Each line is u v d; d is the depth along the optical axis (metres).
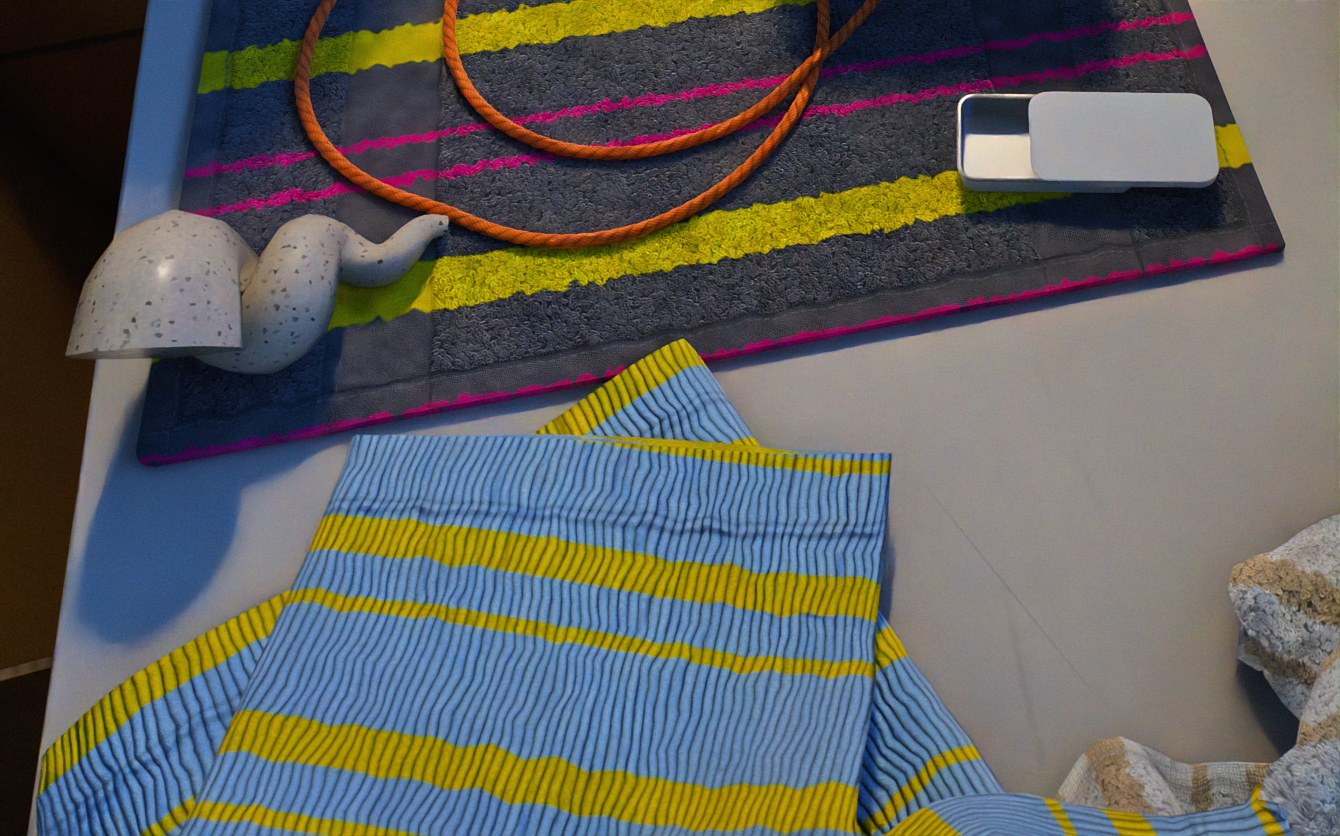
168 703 0.312
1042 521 0.356
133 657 0.327
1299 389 0.381
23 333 0.933
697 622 0.328
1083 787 0.310
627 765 0.309
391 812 0.298
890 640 0.327
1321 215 0.417
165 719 0.309
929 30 0.450
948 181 0.414
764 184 0.411
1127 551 0.352
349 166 0.404
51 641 0.891
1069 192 0.413
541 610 0.329
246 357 0.349
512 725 0.313
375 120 0.420
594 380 0.372
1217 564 0.351
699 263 0.394
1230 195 0.415
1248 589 0.324
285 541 0.345
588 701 0.317
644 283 0.389
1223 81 0.447
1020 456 0.366
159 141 0.417
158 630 0.331
